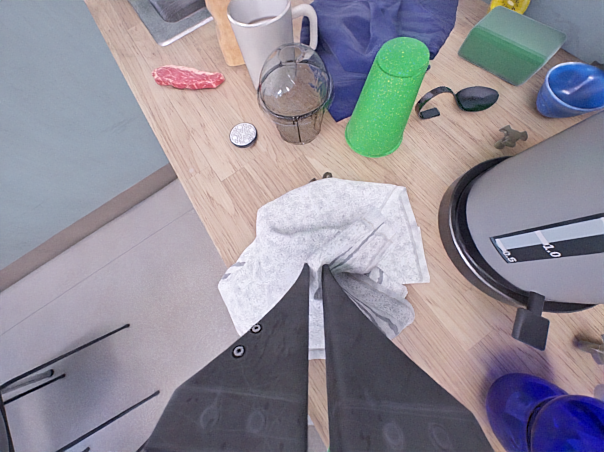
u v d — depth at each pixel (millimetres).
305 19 338
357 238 103
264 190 267
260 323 76
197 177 283
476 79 284
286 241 185
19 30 567
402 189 217
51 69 663
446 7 326
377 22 300
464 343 200
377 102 200
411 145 265
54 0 562
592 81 234
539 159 147
